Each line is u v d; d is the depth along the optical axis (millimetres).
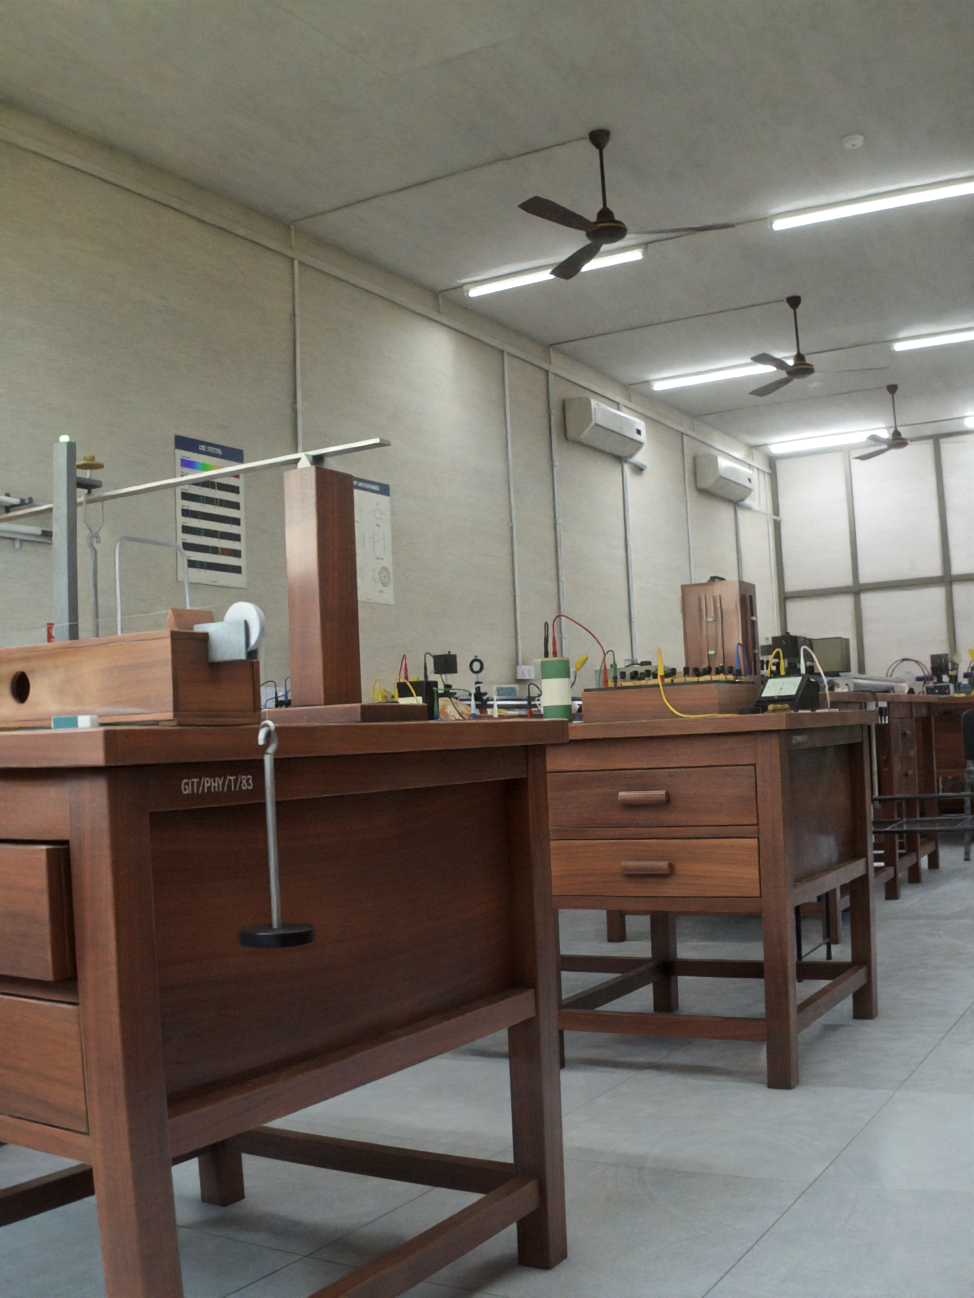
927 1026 3187
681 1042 3235
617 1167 2288
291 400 7061
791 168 6610
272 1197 2189
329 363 7379
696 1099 2704
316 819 1516
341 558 1629
